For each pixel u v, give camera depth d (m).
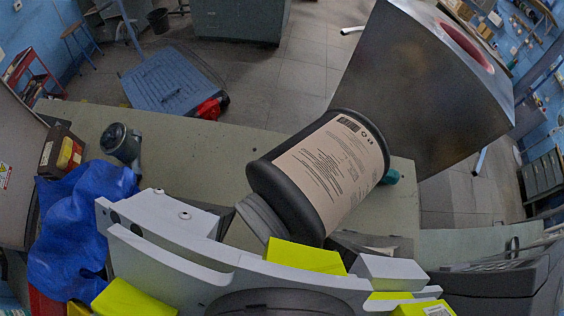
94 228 0.218
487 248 0.338
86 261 0.184
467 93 0.519
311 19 2.072
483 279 0.157
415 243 0.301
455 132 0.639
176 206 0.081
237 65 1.541
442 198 1.232
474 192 1.297
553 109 1.003
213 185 0.310
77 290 0.144
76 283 0.139
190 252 0.058
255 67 1.550
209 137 0.346
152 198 0.078
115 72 1.401
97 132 0.316
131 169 0.265
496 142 1.696
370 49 0.814
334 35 1.954
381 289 0.073
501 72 0.621
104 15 1.171
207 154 0.332
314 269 0.055
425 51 0.590
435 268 0.314
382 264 0.084
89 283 0.165
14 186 0.140
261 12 1.329
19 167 0.161
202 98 1.128
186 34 1.710
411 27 0.580
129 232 0.051
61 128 0.218
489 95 0.437
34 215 0.189
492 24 0.992
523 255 0.228
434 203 1.205
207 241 0.066
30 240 0.157
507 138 1.825
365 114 1.080
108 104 1.236
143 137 0.328
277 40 1.572
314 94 1.488
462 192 1.280
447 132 0.676
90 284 0.166
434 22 0.604
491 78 0.498
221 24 1.452
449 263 0.320
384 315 0.051
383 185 0.346
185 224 0.071
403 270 0.080
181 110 1.074
